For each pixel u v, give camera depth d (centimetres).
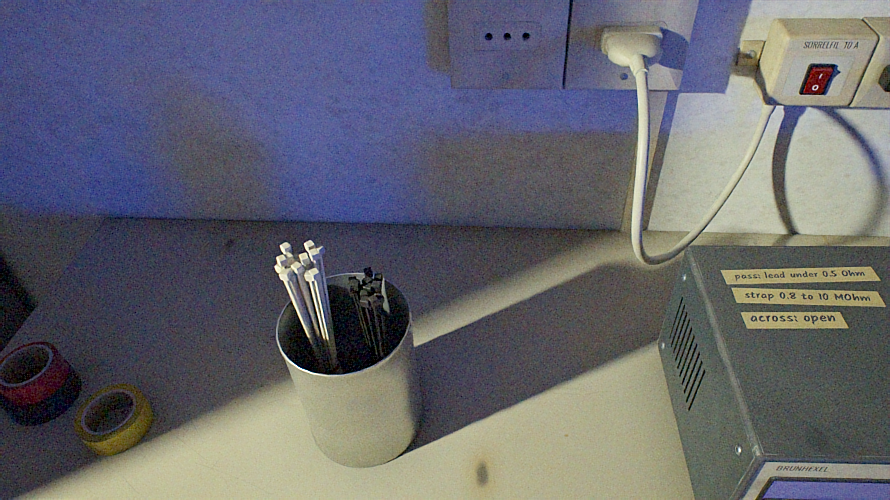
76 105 53.4
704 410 35.7
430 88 49.3
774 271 37.2
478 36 42.9
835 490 30.4
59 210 62.4
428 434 42.3
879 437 28.9
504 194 56.0
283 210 59.7
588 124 50.3
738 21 43.5
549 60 43.6
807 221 55.0
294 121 52.6
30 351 44.9
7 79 52.1
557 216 57.2
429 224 59.3
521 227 58.1
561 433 41.9
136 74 50.7
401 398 37.9
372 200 57.8
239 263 56.0
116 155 56.8
